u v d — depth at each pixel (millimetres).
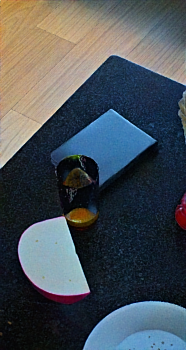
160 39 2580
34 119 2385
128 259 1176
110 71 1420
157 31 2605
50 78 2489
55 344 1096
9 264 1178
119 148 1287
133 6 2686
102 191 1255
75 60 2535
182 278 1153
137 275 1159
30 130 2358
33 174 1282
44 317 1122
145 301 1132
